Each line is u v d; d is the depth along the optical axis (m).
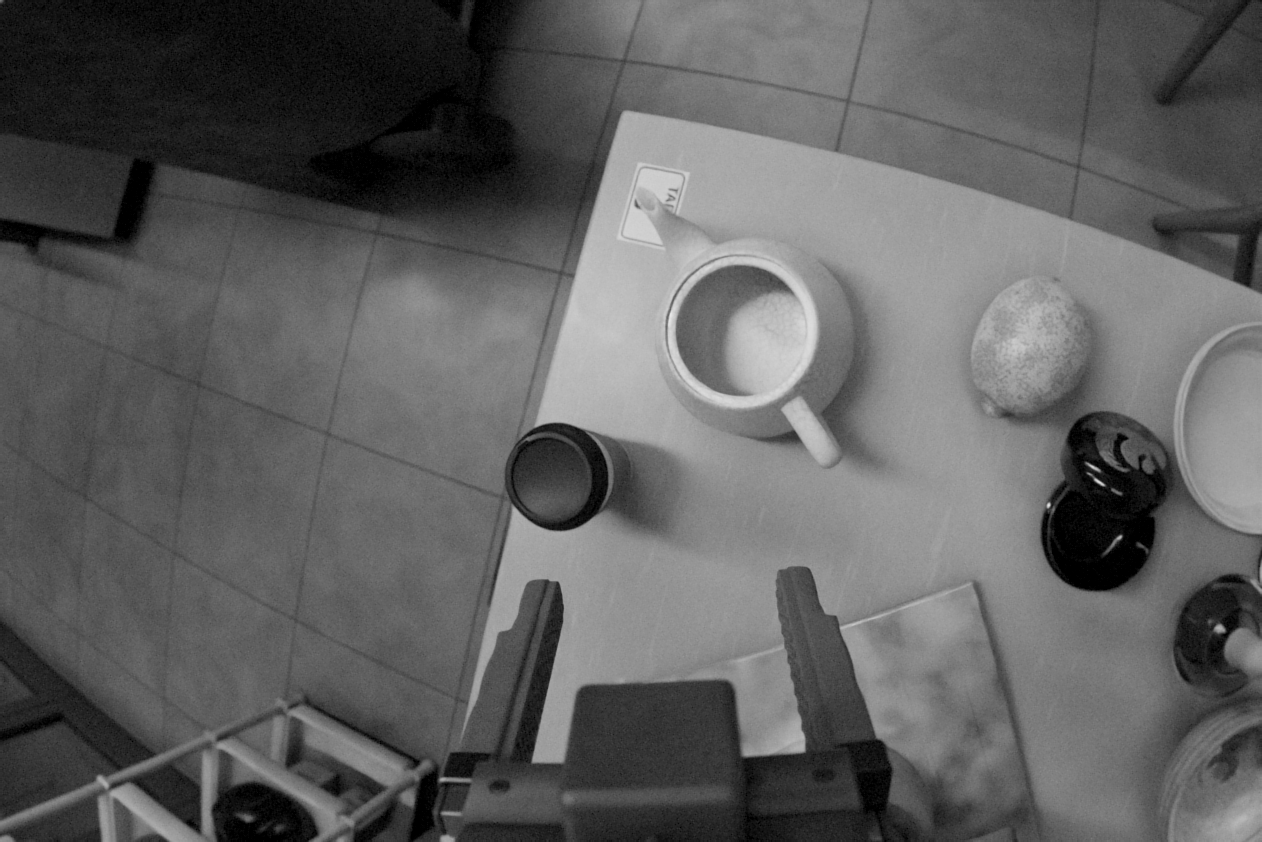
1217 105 1.056
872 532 0.547
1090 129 1.131
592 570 0.602
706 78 1.305
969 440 0.526
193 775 1.707
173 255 1.651
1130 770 0.495
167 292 1.658
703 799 0.127
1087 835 0.504
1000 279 0.516
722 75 1.297
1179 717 0.484
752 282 0.555
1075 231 0.499
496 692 0.211
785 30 1.264
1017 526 0.519
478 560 1.448
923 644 0.528
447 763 0.179
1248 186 1.051
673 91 1.321
